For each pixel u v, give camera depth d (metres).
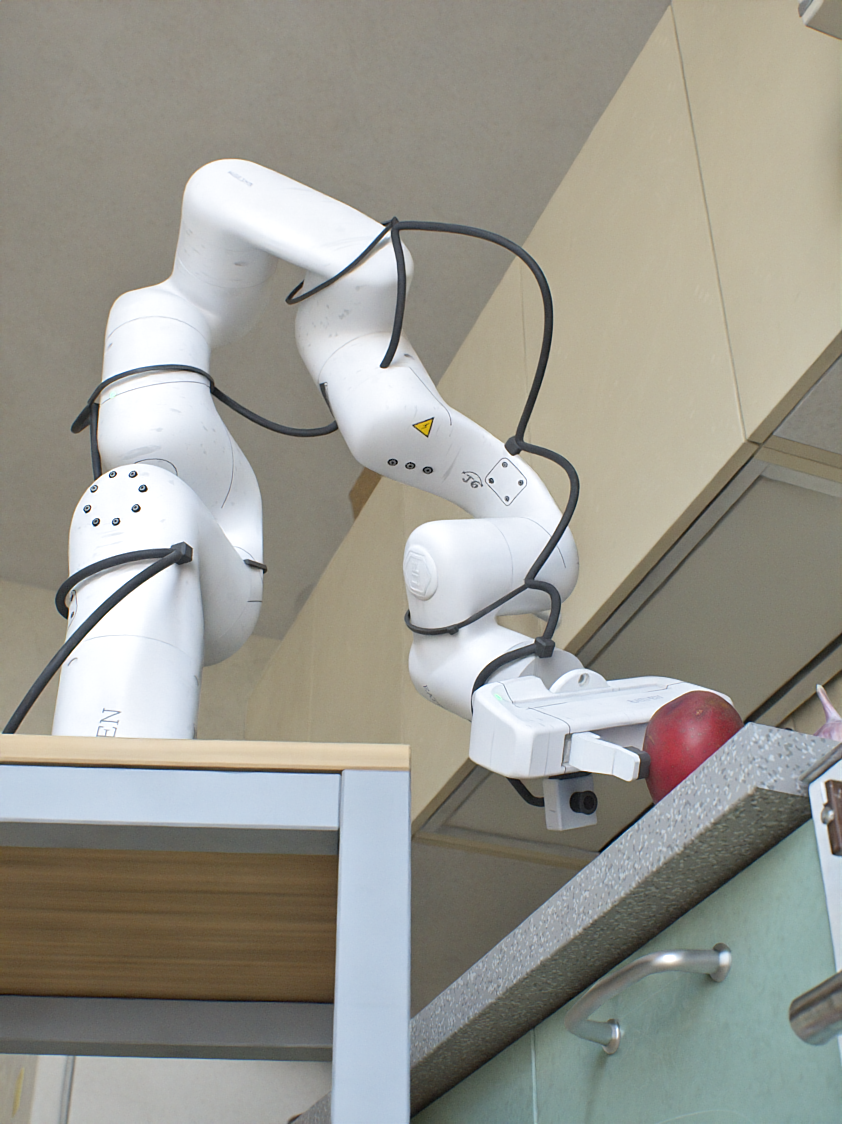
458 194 3.035
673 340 1.694
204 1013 1.081
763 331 1.506
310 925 0.987
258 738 3.075
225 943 1.010
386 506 2.598
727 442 1.524
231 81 2.818
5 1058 3.125
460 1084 1.144
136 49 2.761
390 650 2.396
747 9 1.705
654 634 1.769
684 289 1.697
